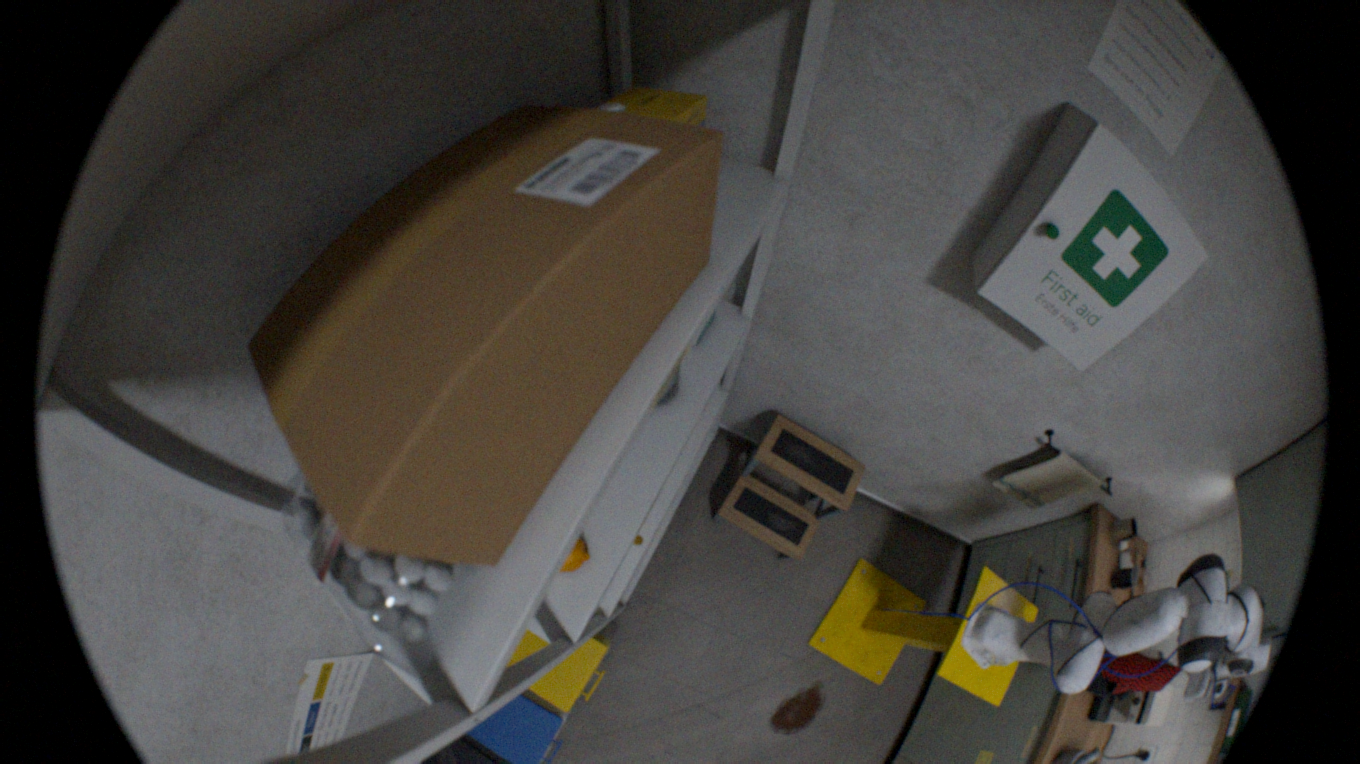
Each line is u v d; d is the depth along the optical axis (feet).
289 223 0.628
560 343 0.765
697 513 5.219
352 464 0.447
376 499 0.431
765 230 2.164
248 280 0.559
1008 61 0.682
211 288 0.423
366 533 0.422
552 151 0.851
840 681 4.089
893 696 3.896
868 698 3.924
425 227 0.704
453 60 0.816
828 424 4.142
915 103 1.177
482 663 0.788
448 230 0.693
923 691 3.872
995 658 1.895
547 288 0.631
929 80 1.028
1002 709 2.169
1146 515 1.817
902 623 3.564
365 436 0.469
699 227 1.162
